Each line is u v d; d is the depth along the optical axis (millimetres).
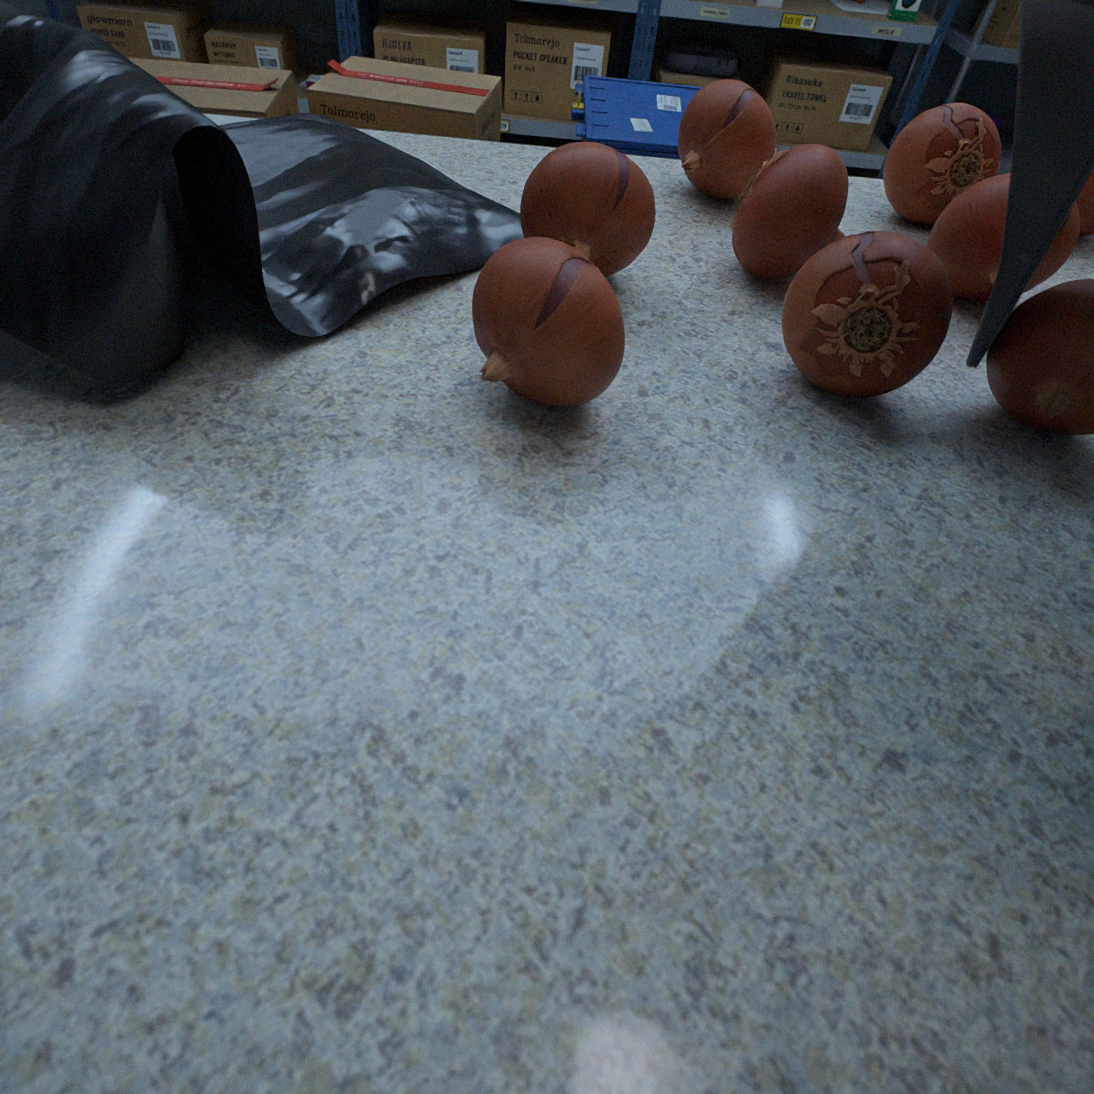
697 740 132
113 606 141
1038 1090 99
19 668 130
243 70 1456
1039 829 125
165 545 153
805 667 145
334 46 2818
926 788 129
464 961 104
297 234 236
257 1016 98
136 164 152
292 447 177
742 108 273
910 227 305
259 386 193
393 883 111
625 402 202
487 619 146
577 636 145
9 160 165
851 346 193
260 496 165
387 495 169
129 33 2489
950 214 243
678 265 262
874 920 113
